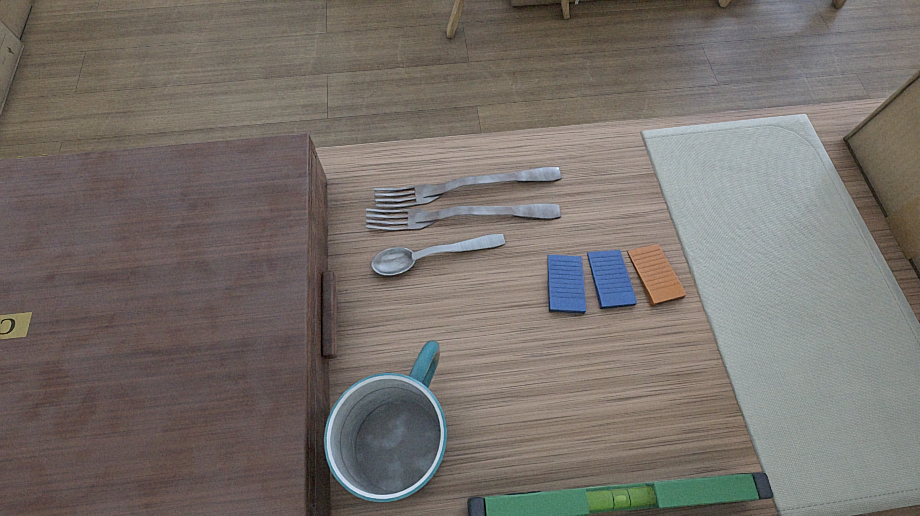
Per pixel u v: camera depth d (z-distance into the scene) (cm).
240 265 41.0
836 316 47.4
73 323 38.9
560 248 50.4
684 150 55.4
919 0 183.3
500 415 43.5
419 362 37.2
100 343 38.2
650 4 181.3
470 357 45.7
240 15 177.2
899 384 44.7
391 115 158.9
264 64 167.5
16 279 40.4
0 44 160.4
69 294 39.9
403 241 50.6
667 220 51.8
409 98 161.8
